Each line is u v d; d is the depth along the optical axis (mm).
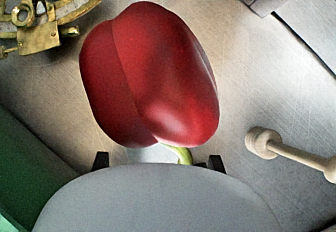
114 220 58
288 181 218
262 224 65
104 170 78
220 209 64
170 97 137
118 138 152
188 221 58
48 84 205
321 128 218
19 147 163
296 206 220
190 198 65
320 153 219
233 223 60
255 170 216
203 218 60
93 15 204
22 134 183
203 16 208
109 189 68
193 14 208
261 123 215
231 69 211
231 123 213
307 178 219
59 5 176
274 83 214
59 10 177
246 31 211
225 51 211
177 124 139
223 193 70
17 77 203
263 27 211
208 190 69
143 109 142
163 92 137
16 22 164
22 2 167
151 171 74
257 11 204
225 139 214
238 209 66
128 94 143
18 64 203
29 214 113
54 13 174
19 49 172
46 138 207
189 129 140
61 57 204
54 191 150
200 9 208
